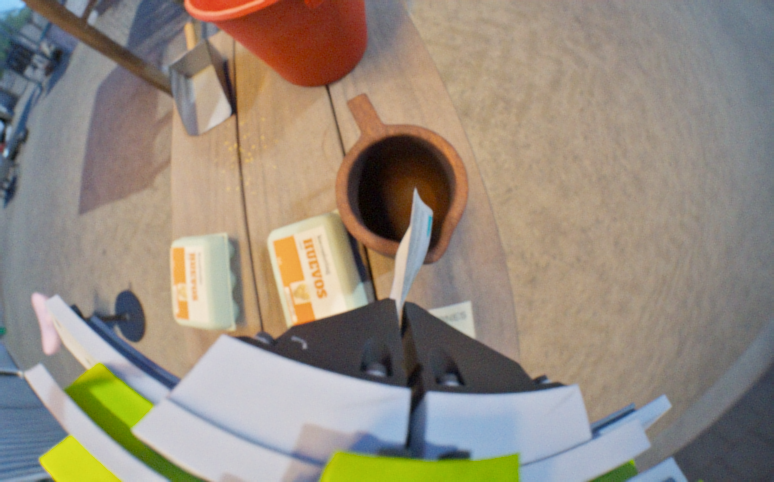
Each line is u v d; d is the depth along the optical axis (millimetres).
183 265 382
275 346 55
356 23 357
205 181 500
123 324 1445
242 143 491
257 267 413
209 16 273
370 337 66
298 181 429
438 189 321
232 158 491
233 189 471
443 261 320
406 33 432
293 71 410
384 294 335
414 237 122
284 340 58
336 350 57
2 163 3152
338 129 445
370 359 59
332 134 430
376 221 355
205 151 521
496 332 264
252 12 255
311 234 325
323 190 410
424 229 147
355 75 445
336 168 412
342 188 220
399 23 443
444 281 312
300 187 425
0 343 3474
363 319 78
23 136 3765
